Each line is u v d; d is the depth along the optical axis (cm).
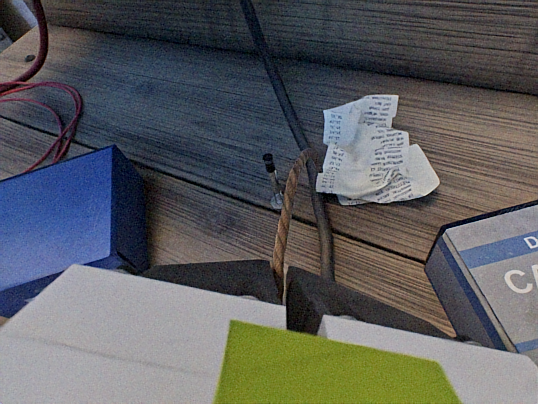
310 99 29.4
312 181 23.6
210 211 24.8
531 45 22.6
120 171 23.5
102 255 19.4
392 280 19.8
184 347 5.4
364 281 20.0
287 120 25.7
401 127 25.9
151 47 38.9
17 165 31.7
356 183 22.9
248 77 32.6
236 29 32.8
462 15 23.0
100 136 31.9
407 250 20.6
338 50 29.5
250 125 29.0
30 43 45.0
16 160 32.2
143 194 26.4
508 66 24.3
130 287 6.4
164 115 31.8
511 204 21.0
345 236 22.3
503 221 15.8
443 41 24.9
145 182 27.6
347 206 23.0
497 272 14.6
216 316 6.2
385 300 19.2
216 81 33.2
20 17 60.6
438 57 26.0
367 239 21.5
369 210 22.5
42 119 35.1
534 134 23.4
